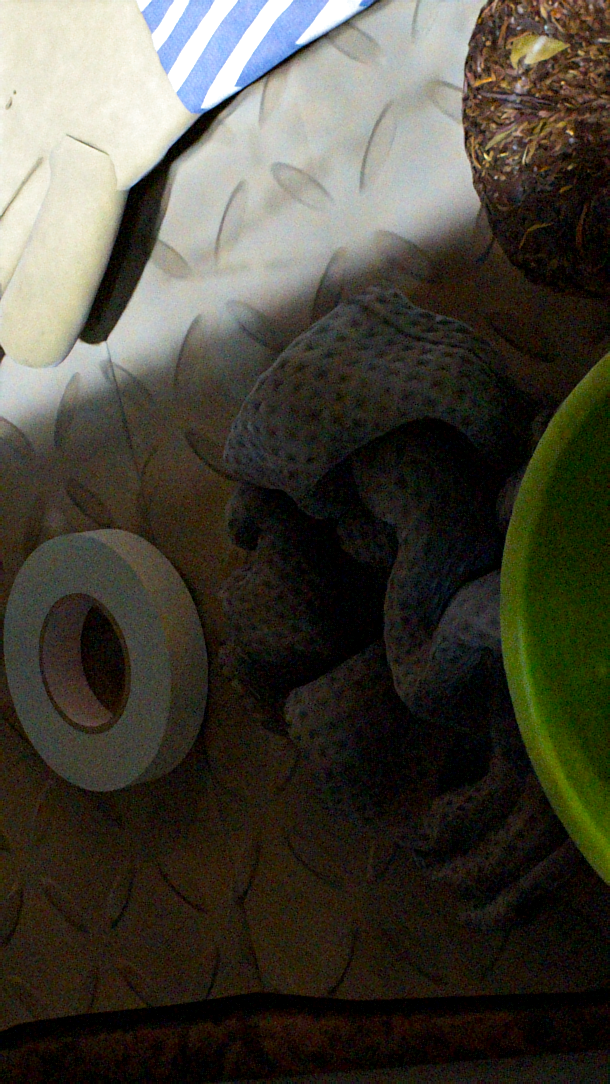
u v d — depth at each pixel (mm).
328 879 601
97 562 632
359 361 499
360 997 598
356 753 541
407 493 506
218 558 618
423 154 548
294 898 612
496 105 481
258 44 541
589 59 473
